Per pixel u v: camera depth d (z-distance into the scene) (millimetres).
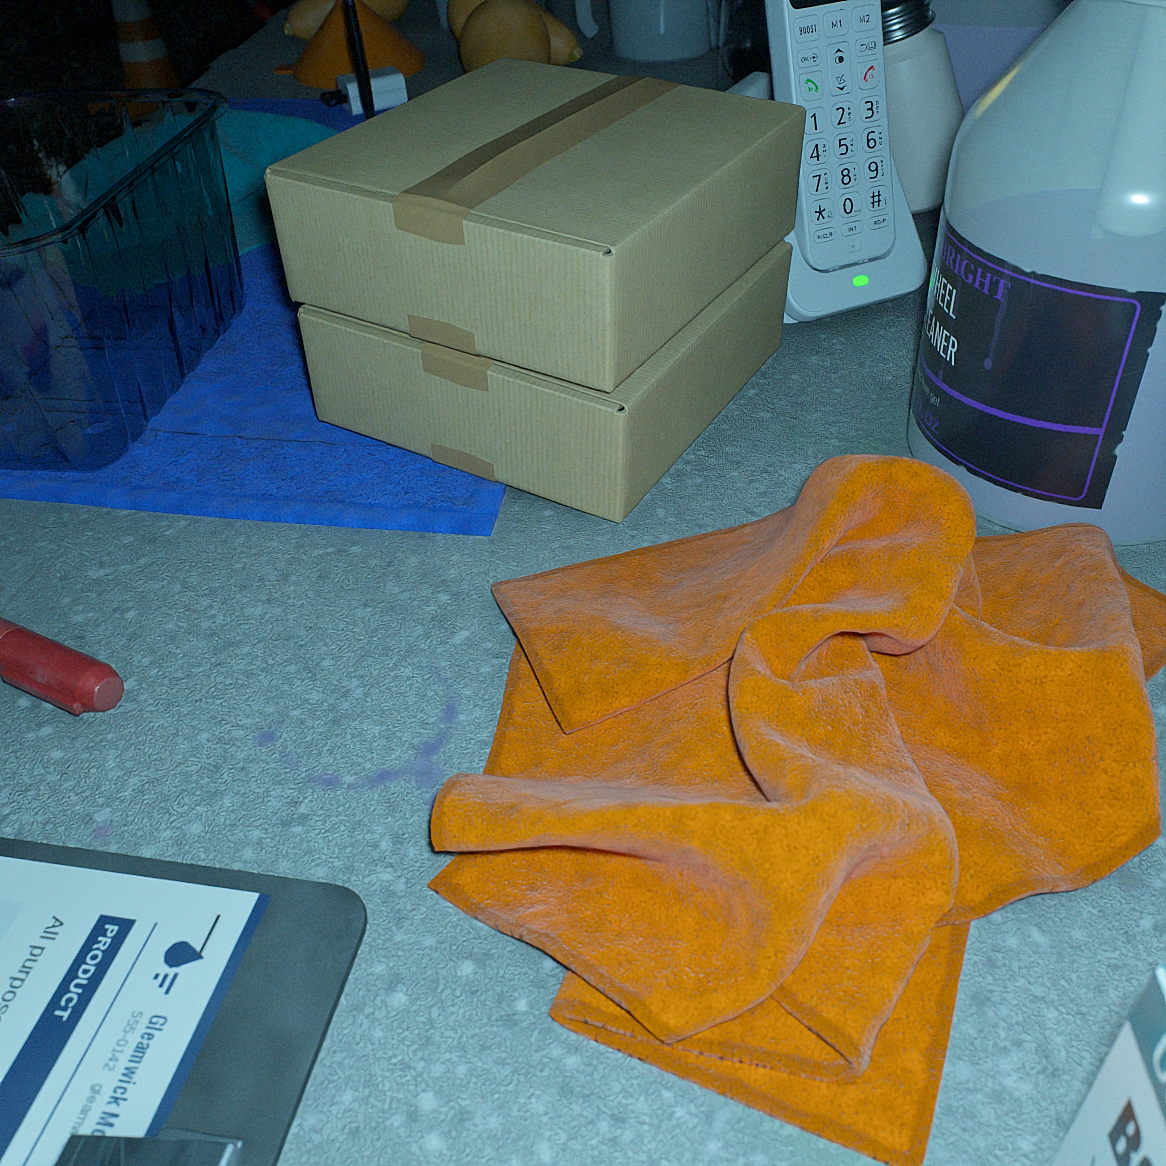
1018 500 389
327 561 413
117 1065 263
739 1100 250
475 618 384
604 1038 263
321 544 421
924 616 314
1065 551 367
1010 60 604
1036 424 368
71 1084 260
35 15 4497
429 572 404
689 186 380
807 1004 259
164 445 475
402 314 407
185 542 427
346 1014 274
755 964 258
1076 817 295
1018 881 280
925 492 332
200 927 290
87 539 433
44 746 349
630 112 437
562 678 340
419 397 429
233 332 553
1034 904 286
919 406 419
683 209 376
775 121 428
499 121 434
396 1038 268
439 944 287
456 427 428
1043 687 304
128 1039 267
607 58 897
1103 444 362
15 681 359
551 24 861
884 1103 247
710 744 315
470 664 366
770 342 499
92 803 330
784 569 337
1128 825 287
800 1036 258
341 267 410
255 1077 259
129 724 354
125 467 464
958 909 280
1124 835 287
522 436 413
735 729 294
